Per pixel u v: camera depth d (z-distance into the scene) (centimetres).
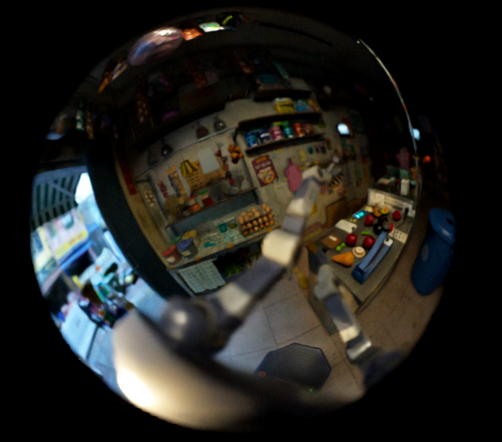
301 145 133.9
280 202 156.4
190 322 14.0
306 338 64.3
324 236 70.6
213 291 119.9
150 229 125.8
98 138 48.2
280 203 156.8
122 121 69.9
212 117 108.4
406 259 49.9
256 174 139.9
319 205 168.9
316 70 68.0
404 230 31.3
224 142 121.9
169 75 55.4
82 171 47.2
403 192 33.7
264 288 24.2
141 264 95.1
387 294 46.7
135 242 97.7
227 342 17.4
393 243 33.4
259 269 28.2
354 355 9.7
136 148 93.6
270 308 108.0
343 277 41.0
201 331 13.8
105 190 67.8
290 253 27.1
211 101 84.0
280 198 154.7
